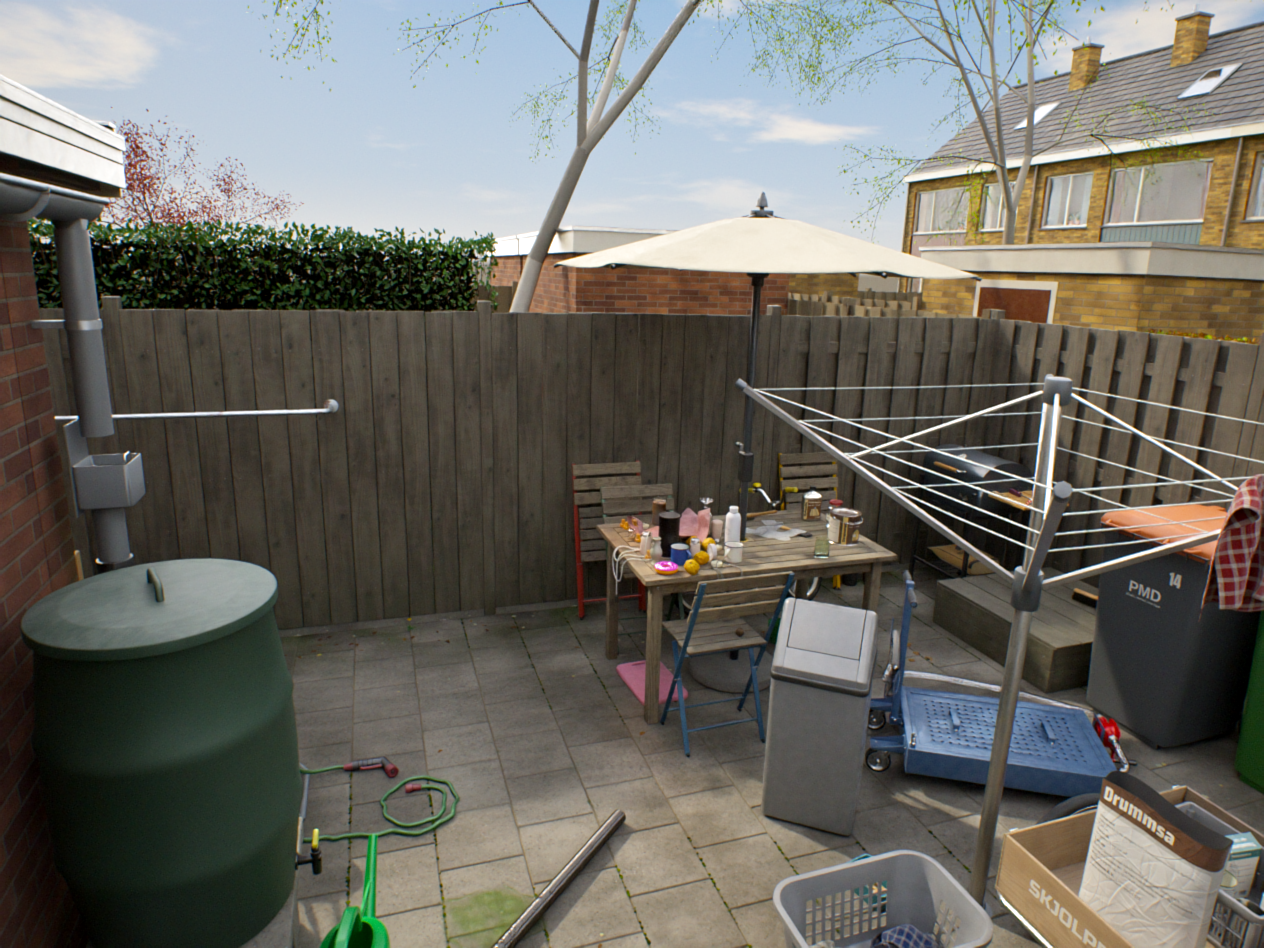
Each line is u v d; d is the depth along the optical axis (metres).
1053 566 5.126
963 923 2.322
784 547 3.898
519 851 2.834
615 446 4.761
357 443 4.273
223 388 3.998
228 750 1.837
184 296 4.185
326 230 4.226
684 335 4.742
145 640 1.703
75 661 1.686
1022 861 2.196
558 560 4.816
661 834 2.945
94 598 1.870
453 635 4.483
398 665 4.126
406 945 2.419
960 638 4.615
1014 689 2.400
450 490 4.499
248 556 4.227
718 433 4.964
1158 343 4.335
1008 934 2.524
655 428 4.818
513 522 4.666
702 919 2.558
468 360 4.361
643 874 2.744
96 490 2.167
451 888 2.653
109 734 1.711
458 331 4.307
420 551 4.526
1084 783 3.076
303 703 3.738
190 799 1.794
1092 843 2.118
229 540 4.177
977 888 2.577
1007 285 7.234
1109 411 4.693
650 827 2.981
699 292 7.983
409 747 3.427
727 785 3.242
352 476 4.306
